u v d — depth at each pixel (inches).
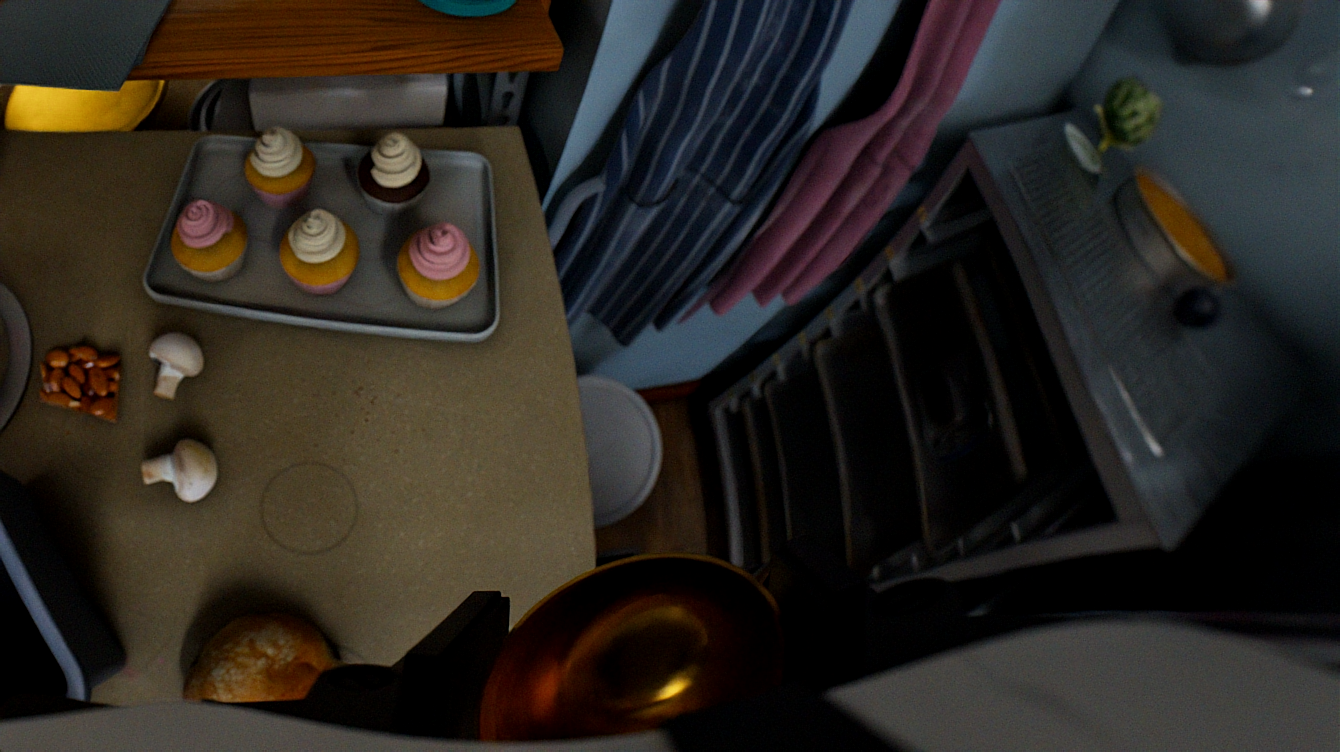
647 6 14.47
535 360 14.39
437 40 13.02
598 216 18.30
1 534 8.58
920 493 7.52
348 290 17.40
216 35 14.57
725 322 27.71
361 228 19.12
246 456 14.00
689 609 2.07
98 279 19.37
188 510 12.98
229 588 11.17
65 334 17.80
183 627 10.42
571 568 9.60
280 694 7.50
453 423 13.61
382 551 11.33
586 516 10.55
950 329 12.63
